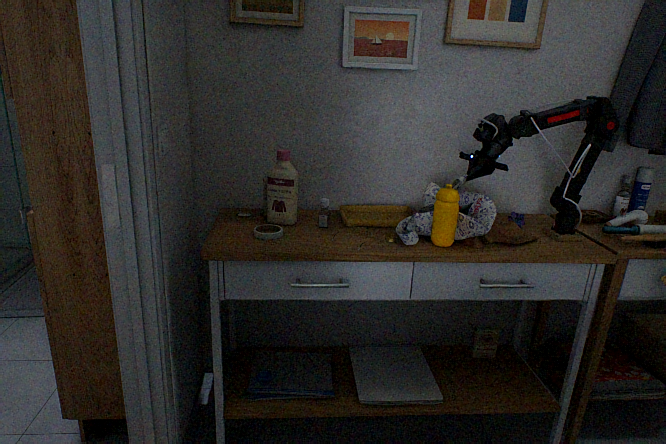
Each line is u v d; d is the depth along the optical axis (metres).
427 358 1.846
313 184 1.706
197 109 1.588
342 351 1.867
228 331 1.876
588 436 1.775
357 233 1.491
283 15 1.505
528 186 1.775
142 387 1.278
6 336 2.240
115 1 0.979
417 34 1.548
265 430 1.734
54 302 1.461
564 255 1.386
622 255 1.436
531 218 1.735
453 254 1.356
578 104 1.390
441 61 1.600
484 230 1.360
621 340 1.943
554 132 1.714
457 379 1.726
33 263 3.043
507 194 1.779
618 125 1.387
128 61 1.019
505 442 1.728
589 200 1.814
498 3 1.544
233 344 1.835
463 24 1.557
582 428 1.815
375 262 1.370
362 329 1.922
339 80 1.594
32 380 1.944
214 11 1.495
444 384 1.695
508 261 1.377
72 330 1.497
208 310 1.838
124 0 0.980
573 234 1.520
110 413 1.611
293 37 1.538
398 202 1.755
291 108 1.612
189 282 1.636
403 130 1.668
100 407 1.600
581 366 1.757
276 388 1.590
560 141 1.727
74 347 1.517
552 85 1.657
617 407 1.941
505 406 1.596
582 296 1.465
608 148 1.678
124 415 1.618
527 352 2.026
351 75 1.592
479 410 1.576
